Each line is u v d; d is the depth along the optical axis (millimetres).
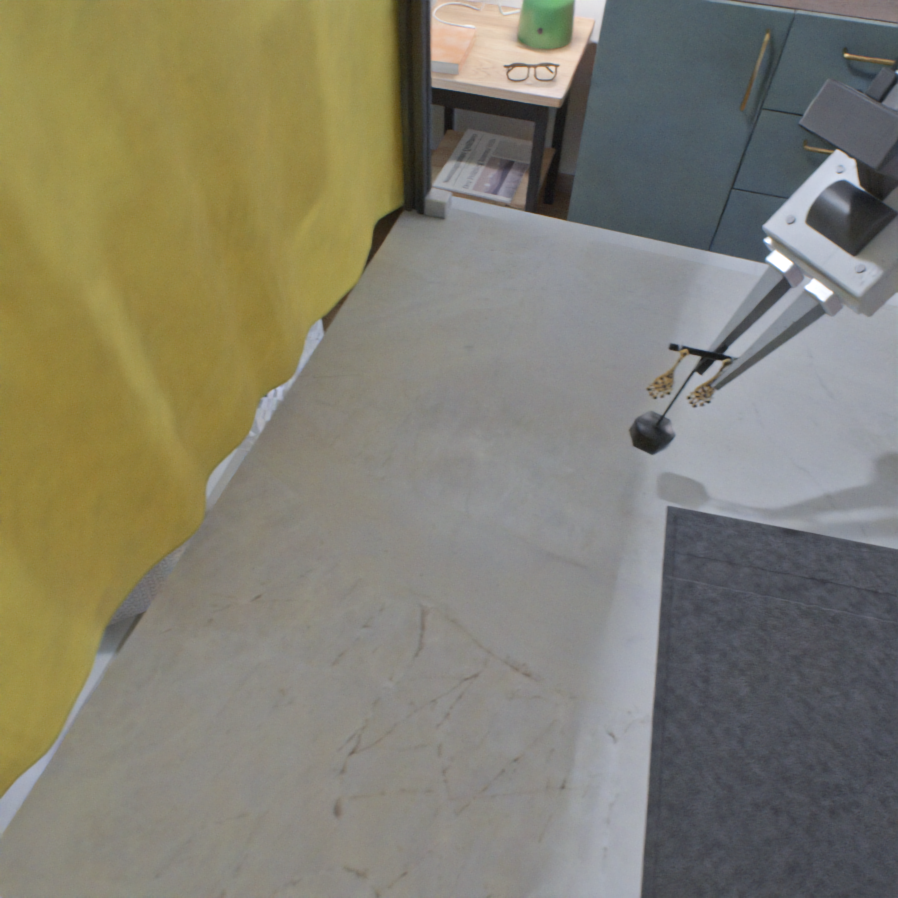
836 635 667
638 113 1819
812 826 574
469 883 553
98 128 483
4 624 524
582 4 2055
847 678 644
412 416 817
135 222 542
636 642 665
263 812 580
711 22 1622
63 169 468
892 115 462
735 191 1897
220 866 557
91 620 641
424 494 756
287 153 718
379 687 639
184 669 646
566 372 858
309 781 593
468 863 560
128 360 564
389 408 823
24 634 547
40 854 561
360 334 891
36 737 585
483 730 618
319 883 552
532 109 1882
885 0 1599
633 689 640
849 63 1604
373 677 644
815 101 496
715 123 1783
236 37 582
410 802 585
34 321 467
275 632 667
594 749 610
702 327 904
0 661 527
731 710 626
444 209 1011
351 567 706
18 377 477
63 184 469
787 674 645
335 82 745
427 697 634
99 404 545
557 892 550
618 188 1986
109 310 533
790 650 658
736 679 642
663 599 686
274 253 731
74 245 482
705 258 985
